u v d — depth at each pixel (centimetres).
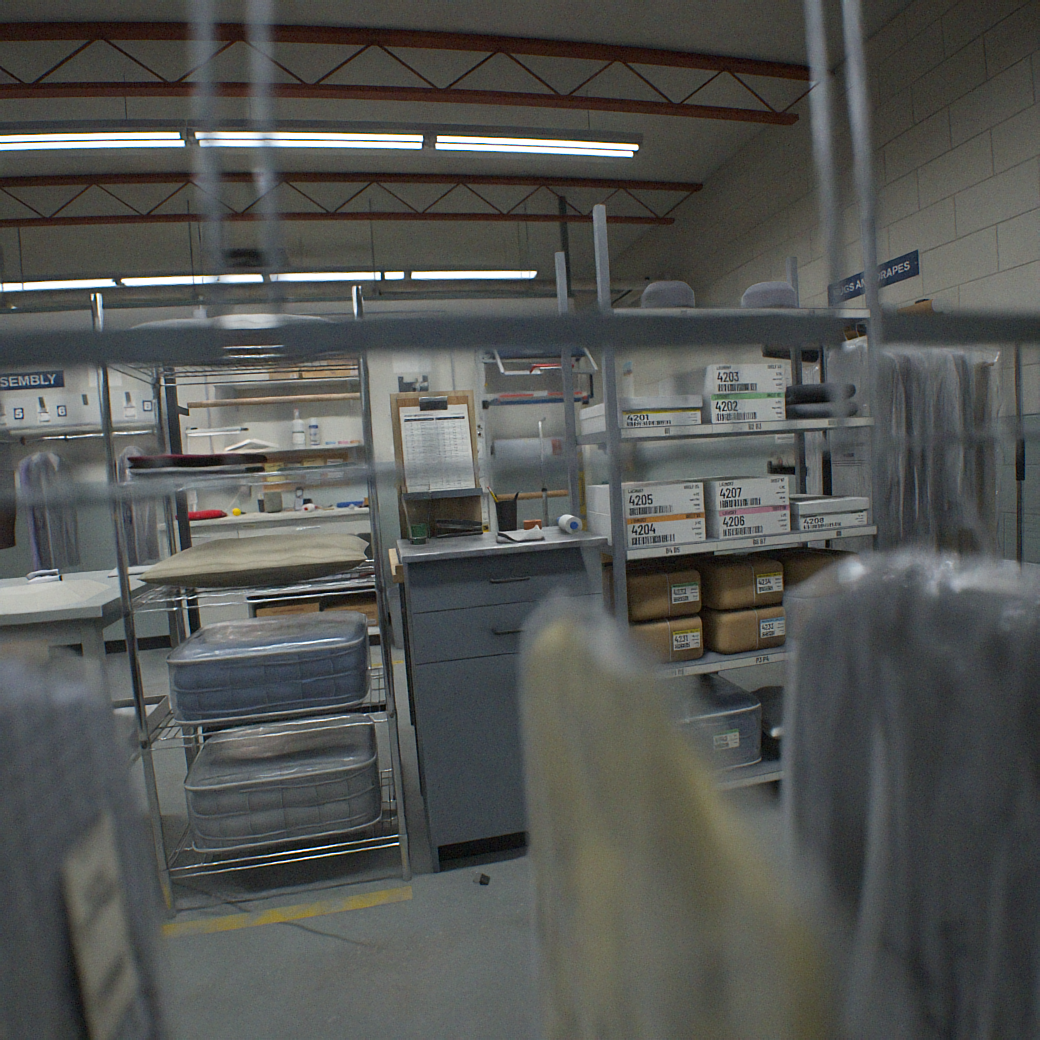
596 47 309.5
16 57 278.0
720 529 190.7
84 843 45.1
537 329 37.9
